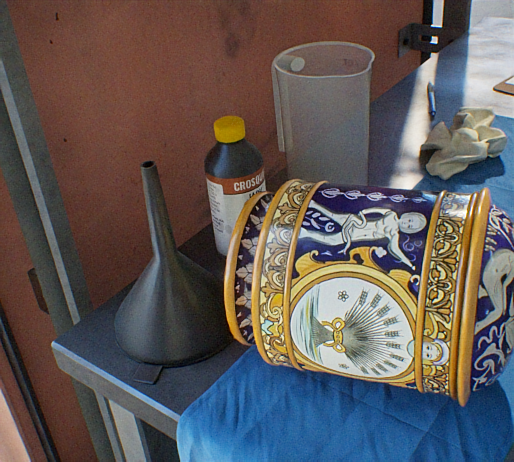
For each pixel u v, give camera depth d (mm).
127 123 922
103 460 962
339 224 555
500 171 931
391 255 530
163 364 677
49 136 826
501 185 901
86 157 881
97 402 918
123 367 684
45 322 902
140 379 663
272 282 559
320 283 545
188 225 1087
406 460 561
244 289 595
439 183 919
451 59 1289
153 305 677
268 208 584
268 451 579
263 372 659
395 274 524
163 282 675
